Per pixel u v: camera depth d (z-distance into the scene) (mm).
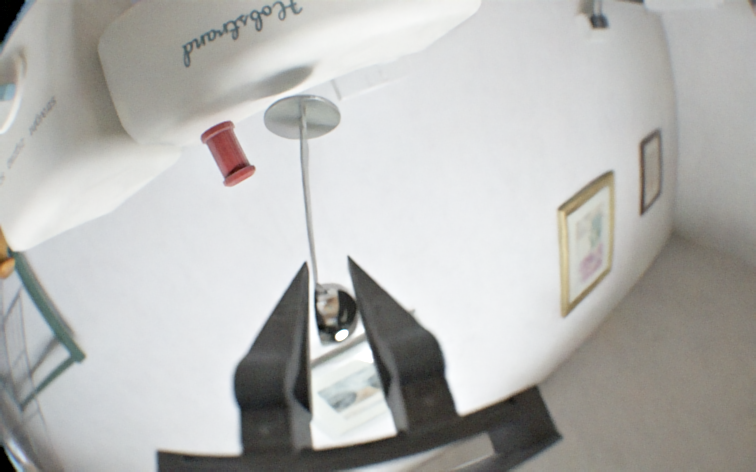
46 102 51
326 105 141
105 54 74
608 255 893
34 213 64
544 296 810
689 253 1096
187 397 486
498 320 754
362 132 458
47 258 278
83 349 353
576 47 558
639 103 745
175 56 93
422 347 87
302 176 142
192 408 499
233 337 488
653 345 865
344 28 122
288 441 67
